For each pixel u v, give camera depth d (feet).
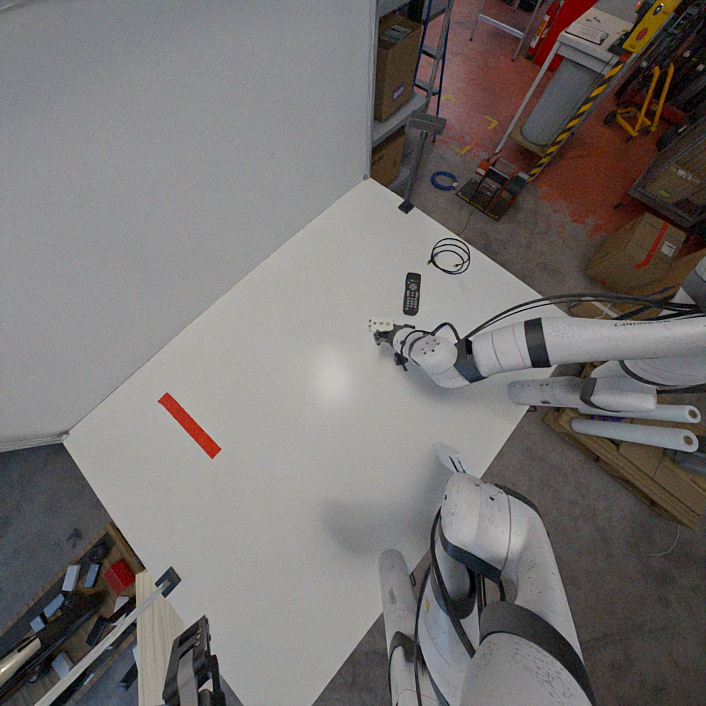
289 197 2.303
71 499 4.594
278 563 1.873
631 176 6.935
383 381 2.278
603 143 7.336
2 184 0.988
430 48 5.026
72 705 3.366
